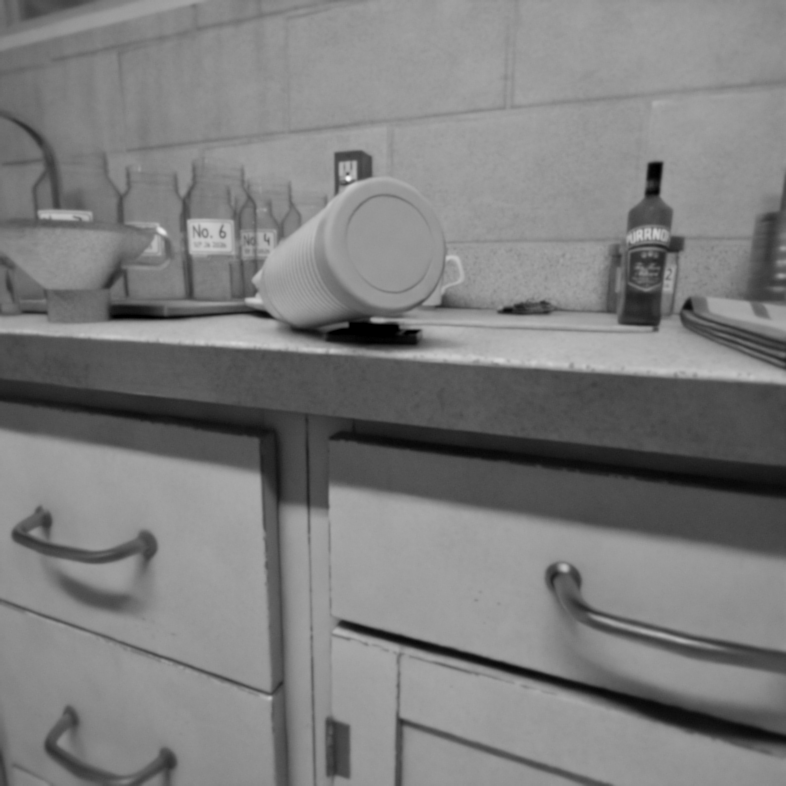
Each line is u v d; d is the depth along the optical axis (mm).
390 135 889
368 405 295
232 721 438
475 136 836
